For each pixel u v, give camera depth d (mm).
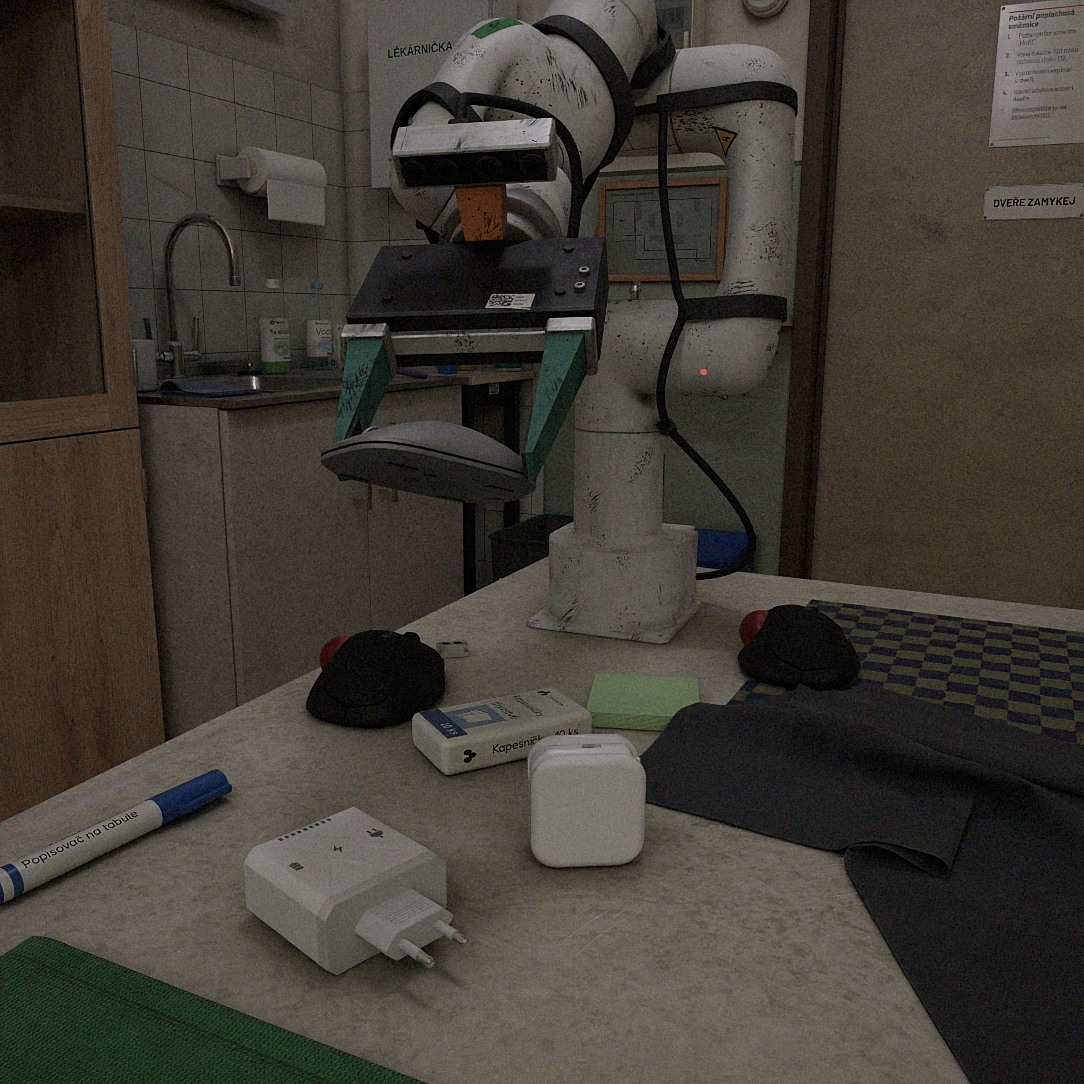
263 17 2495
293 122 2648
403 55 2550
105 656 1725
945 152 2300
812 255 2359
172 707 1905
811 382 2447
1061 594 2377
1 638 1540
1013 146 2239
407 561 2269
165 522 1818
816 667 735
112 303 1665
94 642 1701
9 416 1515
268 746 645
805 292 2383
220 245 2458
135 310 2244
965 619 921
